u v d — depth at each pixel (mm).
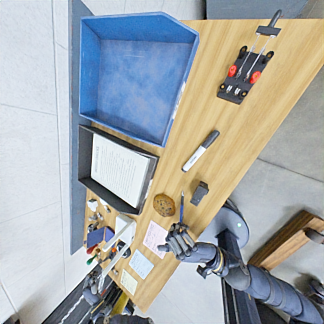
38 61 274
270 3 508
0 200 324
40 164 368
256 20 184
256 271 279
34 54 265
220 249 283
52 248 562
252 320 453
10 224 369
